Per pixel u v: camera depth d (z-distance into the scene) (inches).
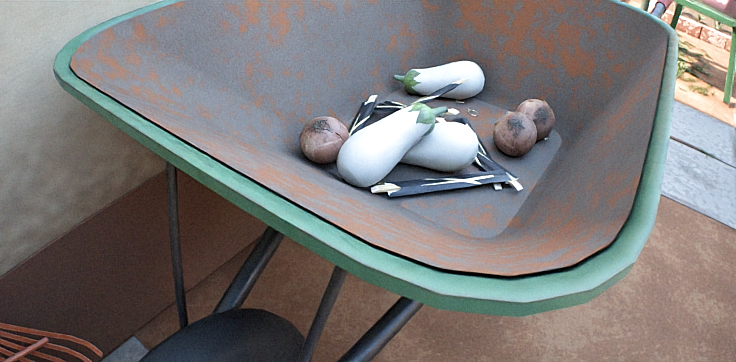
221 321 18.68
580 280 9.15
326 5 32.38
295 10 30.21
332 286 15.23
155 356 16.21
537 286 9.03
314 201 12.54
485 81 37.53
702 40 115.16
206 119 23.28
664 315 36.81
